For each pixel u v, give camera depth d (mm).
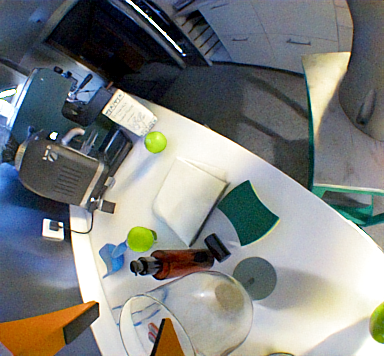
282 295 179
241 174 288
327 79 298
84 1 1366
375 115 171
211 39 1713
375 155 198
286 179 234
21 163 372
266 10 670
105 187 591
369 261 116
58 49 1354
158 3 1147
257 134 1273
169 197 367
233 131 1436
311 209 196
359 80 169
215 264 263
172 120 475
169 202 362
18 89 741
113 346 289
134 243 309
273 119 1212
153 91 2831
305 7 456
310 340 122
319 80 314
